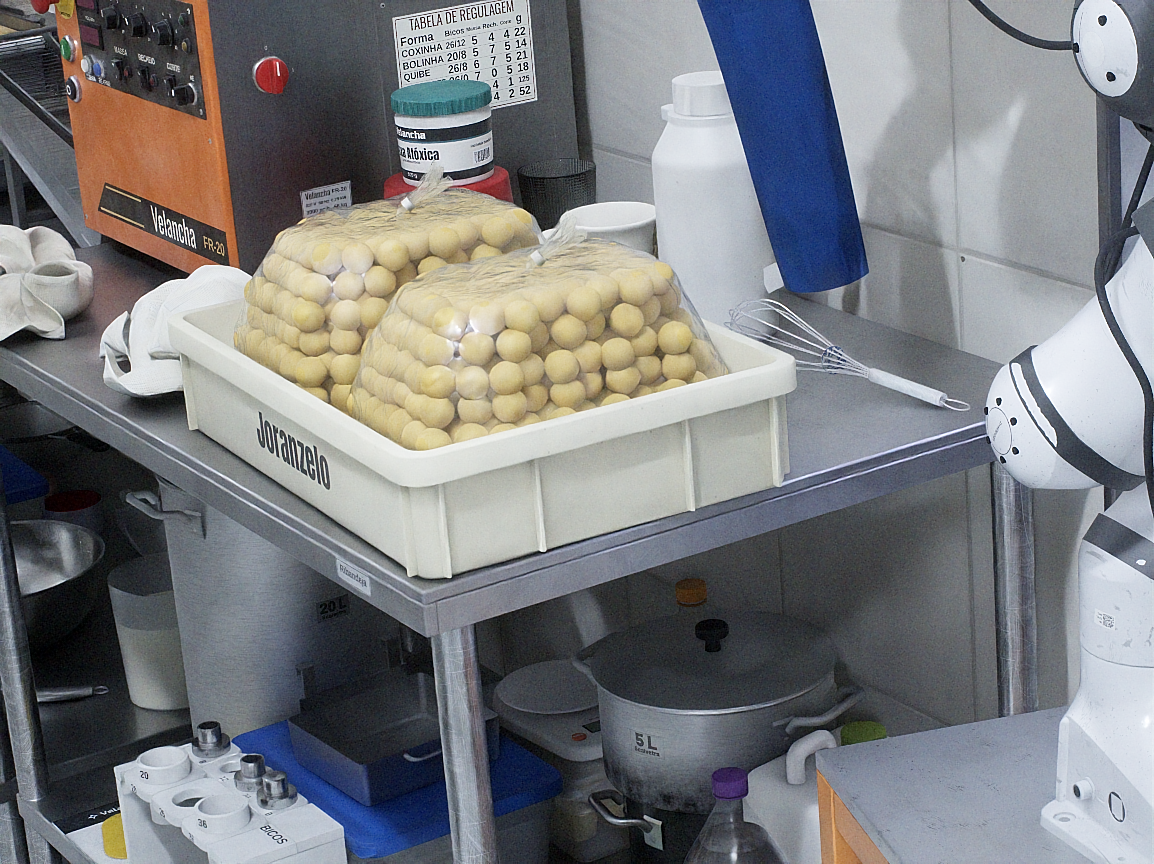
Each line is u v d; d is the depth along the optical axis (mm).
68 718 3638
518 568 2234
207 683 3261
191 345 2531
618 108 3133
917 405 2521
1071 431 1980
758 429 2321
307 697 3102
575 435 2220
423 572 2209
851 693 2775
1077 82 2465
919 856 2120
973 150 2612
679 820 2785
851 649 2990
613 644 2876
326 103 2966
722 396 2280
